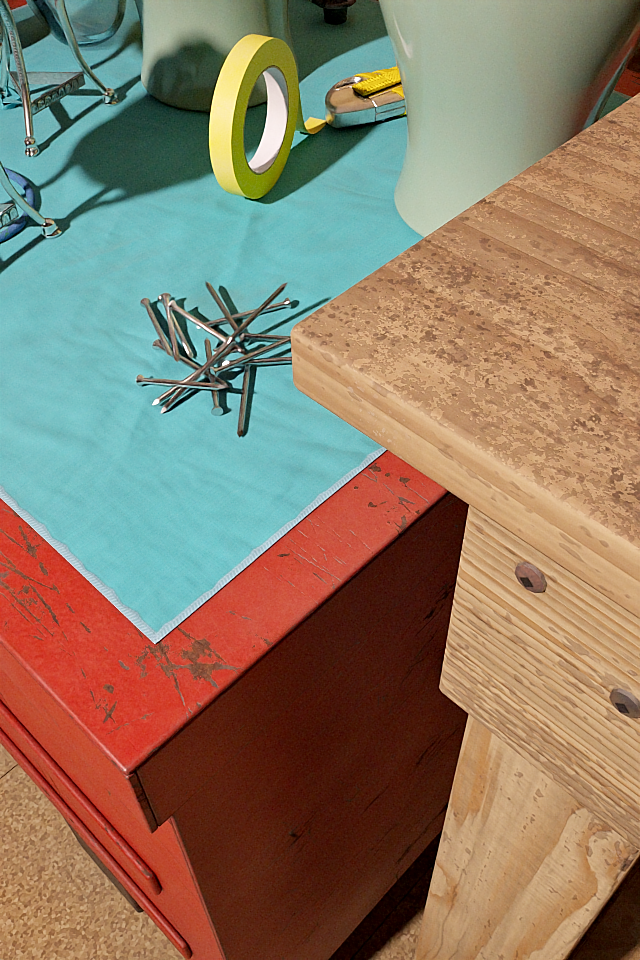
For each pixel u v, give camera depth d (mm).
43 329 485
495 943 444
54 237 539
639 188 223
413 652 514
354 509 404
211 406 446
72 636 365
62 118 629
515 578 214
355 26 713
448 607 517
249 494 410
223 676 352
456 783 366
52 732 533
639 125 242
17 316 493
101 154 598
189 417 441
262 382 456
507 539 207
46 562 389
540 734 247
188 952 704
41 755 624
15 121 627
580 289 199
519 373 182
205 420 440
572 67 426
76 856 958
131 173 582
